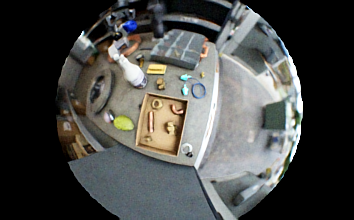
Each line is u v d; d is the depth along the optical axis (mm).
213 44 473
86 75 611
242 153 1126
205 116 379
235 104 1259
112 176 106
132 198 69
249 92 1339
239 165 1079
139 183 143
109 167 134
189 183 207
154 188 145
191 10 266
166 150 338
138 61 406
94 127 467
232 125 1198
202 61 428
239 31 330
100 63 654
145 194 106
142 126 351
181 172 282
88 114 328
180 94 387
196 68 416
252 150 1142
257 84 1426
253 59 577
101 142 359
